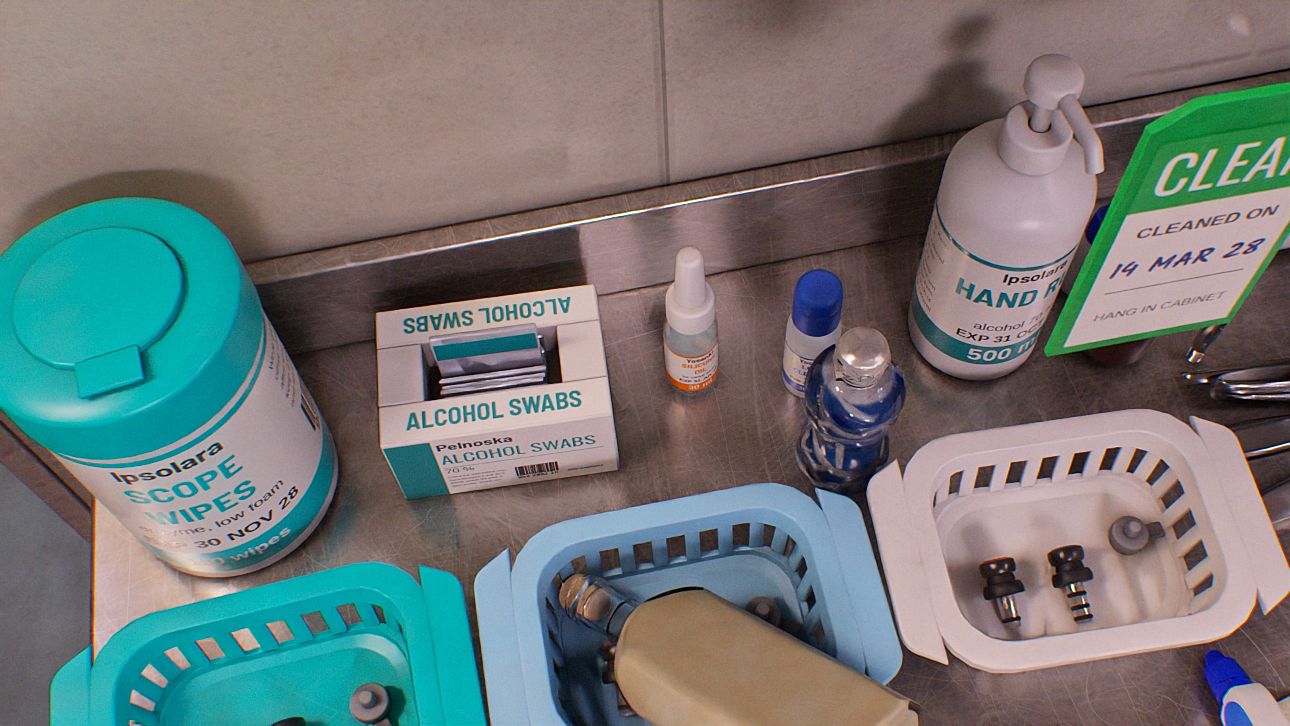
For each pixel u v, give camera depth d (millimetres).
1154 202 258
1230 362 677
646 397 672
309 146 577
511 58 558
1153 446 612
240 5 502
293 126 564
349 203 615
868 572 575
